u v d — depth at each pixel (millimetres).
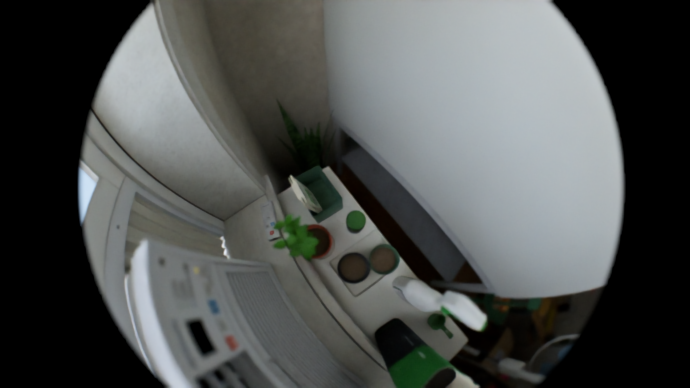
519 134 140
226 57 293
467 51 136
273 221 354
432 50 195
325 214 401
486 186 270
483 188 281
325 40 418
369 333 256
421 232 920
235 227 350
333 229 420
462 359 384
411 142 443
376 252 332
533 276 137
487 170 251
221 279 123
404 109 386
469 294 790
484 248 333
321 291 285
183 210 185
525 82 75
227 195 309
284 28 344
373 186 1106
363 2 184
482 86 162
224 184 280
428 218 975
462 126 261
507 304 275
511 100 123
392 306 301
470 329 577
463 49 139
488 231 304
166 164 123
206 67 159
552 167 86
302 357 124
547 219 111
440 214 486
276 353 95
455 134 290
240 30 232
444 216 470
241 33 247
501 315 334
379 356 185
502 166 208
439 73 225
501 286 270
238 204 362
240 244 325
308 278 300
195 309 50
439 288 869
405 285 254
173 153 128
